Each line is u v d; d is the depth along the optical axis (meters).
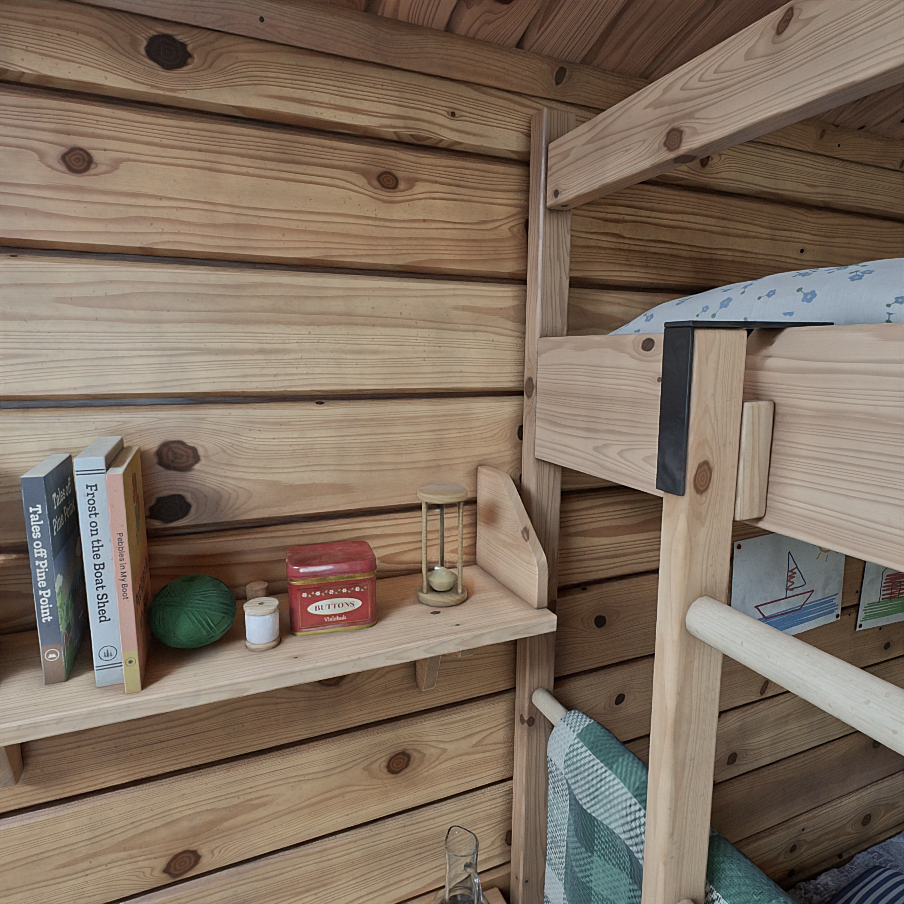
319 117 0.610
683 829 0.442
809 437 0.391
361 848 0.766
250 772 0.690
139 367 0.579
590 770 0.634
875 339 0.350
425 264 0.678
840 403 0.371
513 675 0.819
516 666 0.794
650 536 0.880
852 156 0.913
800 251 0.910
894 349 0.341
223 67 0.569
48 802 0.624
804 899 1.089
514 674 0.820
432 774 0.791
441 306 0.693
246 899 0.713
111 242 0.554
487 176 0.691
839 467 0.374
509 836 0.862
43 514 0.460
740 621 0.377
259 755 0.699
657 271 0.809
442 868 0.823
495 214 0.702
